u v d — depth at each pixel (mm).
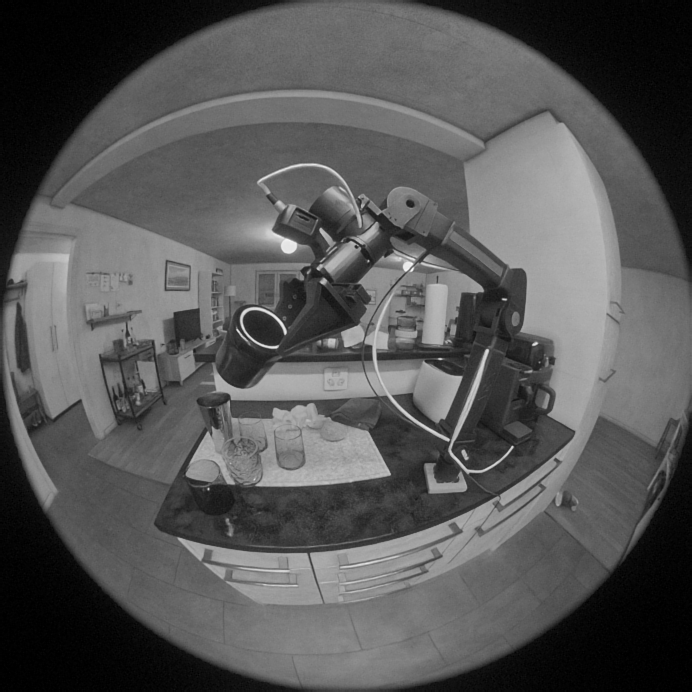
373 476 432
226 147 844
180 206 1498
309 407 641
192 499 285
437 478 387
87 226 674
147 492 814
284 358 695
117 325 1490
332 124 788
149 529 545
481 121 540
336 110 620
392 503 355
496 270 289
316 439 565
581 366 471
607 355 435
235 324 193
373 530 290
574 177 311
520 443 482
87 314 947
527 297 732
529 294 719
